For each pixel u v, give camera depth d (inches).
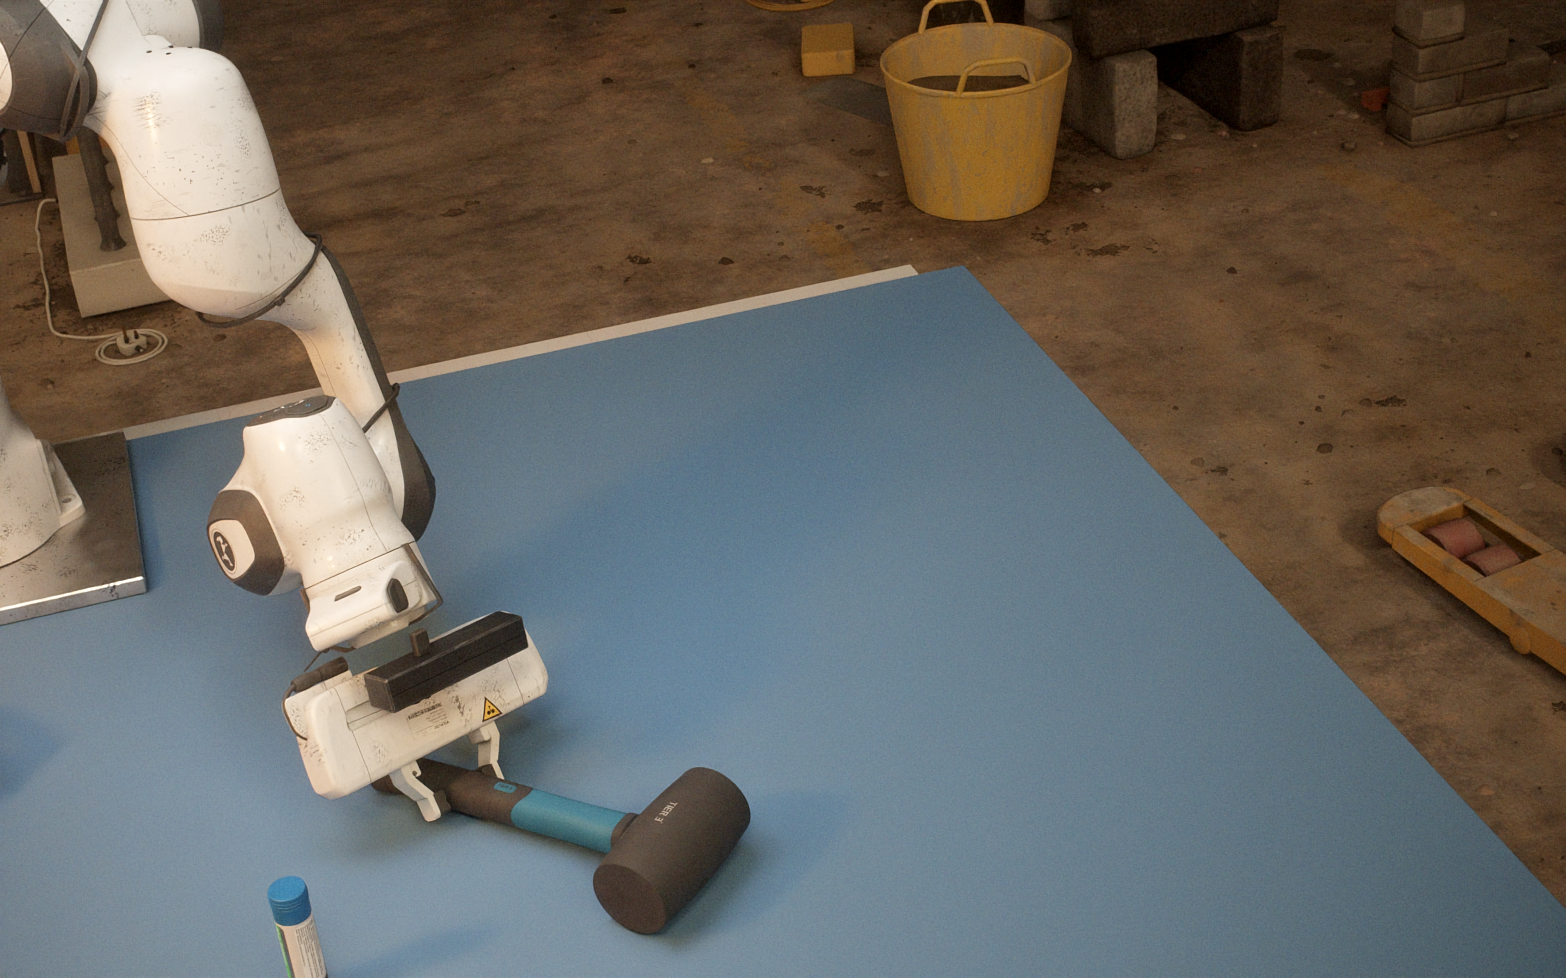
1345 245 166.89
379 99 206.01
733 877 61.41
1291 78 195.41
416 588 62.94
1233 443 143.74
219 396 158.60
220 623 73.79
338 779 61.35
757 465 80.11
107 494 80.14
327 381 67.38
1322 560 131.74
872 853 61.86
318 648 61.02
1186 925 58.61
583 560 75.55
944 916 59.52
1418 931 57.84
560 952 59.34
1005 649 69.58
